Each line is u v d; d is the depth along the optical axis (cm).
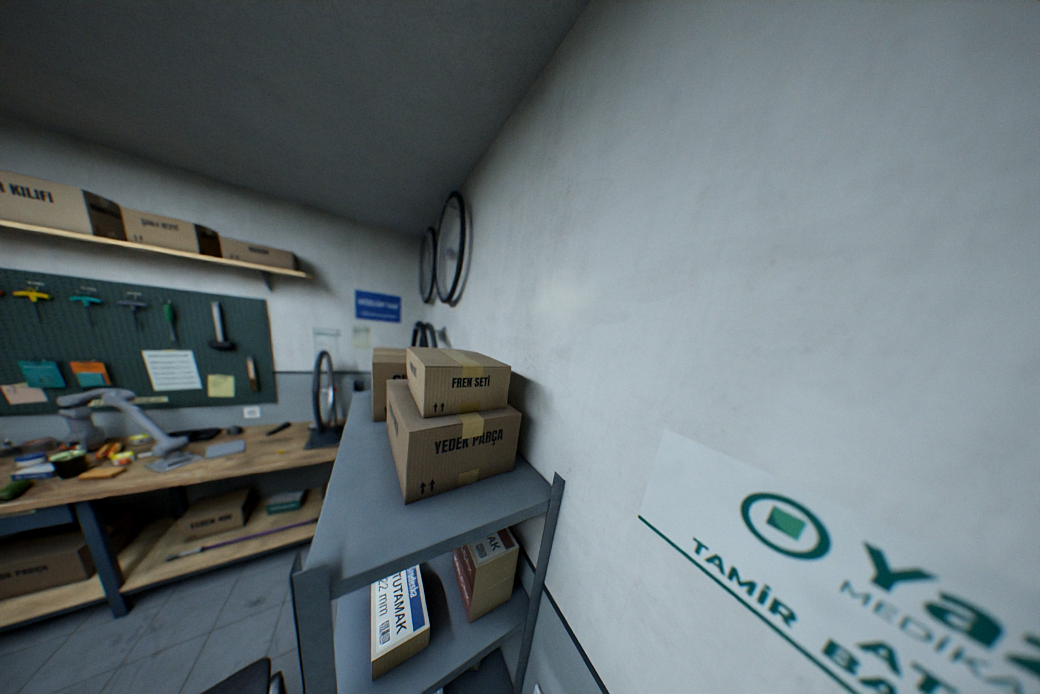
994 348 15.4
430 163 100.2
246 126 93.0
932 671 17.1
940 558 16.8
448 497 46.7
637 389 36.7
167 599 141.2
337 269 184.9
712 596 28.5
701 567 29.4
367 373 214.7
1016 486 14.9
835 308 20.7
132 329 141.3
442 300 125.7
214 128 96.9
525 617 58.5
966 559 16.1
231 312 160.2
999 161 15.2
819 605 21.5
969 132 16.0
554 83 53.7
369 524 38.7
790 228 23.0
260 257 146.7
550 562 55.7
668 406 32.8
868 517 19.3
